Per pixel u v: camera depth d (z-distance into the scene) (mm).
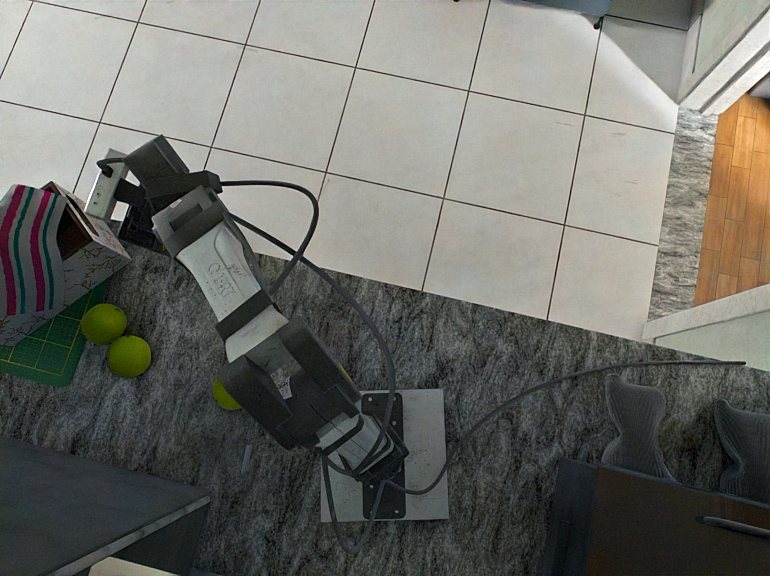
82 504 620
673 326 1607
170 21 2092
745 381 903
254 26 2083
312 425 512
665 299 1843
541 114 1990
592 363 913
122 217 1931
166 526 669
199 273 534
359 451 648
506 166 1950
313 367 484
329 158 1966
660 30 2055
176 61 2056
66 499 624
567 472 826
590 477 731
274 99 2018
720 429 848
